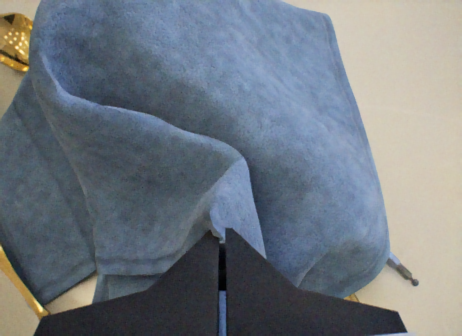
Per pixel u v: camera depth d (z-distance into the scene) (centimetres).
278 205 17.6
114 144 16.0
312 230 16.5
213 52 16.6
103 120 15.2
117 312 8.3
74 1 14.7
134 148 16.3
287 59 19.5
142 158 16.8
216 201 13.2
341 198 16.7
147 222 18.2
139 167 17.2
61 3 14.6
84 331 7.7
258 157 17.1
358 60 21.3
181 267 10.5
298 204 17.1
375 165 19.9
